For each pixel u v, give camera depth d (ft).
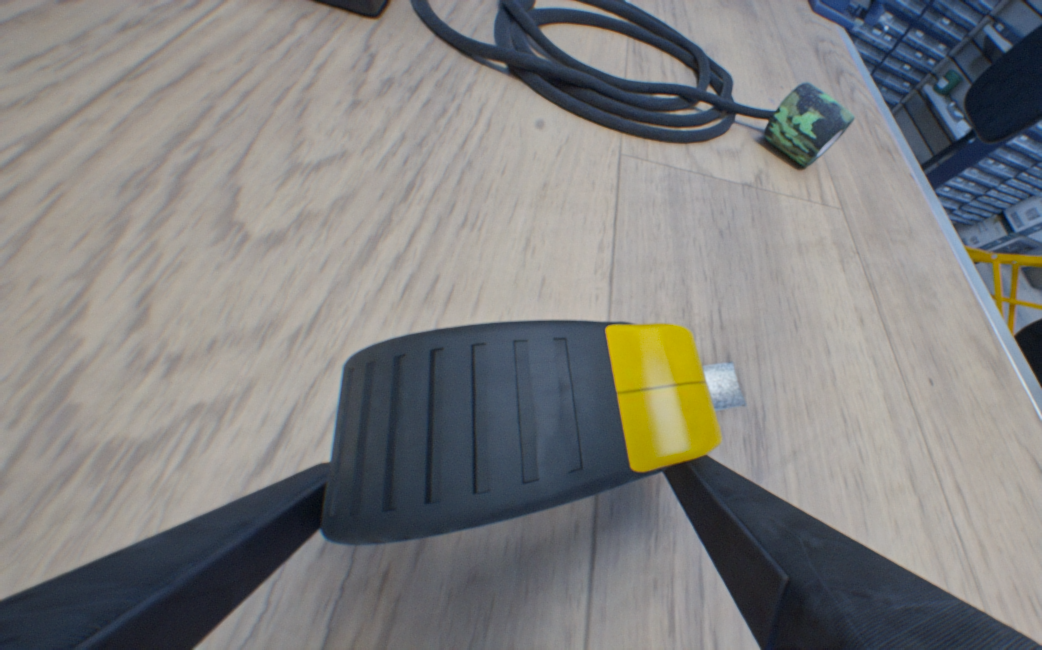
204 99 0.409
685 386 0.227
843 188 0.912
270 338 0.331
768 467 0.465
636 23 0.897
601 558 0.350
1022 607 0.516
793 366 0.563
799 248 0.717
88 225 0.319
